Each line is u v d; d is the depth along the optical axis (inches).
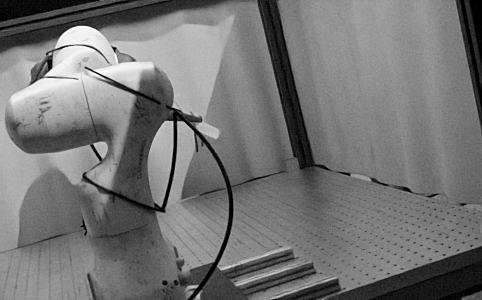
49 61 50.64
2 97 80.60
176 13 84.44
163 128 85.47
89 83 43.29
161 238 45.41
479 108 47.32
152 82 43.73
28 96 43.04
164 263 43.62
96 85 43.21
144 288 41.98
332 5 71.89
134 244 44.01
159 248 44.57
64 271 65.88
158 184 85.13
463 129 54.54
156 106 43.93
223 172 43.07
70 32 51.78
